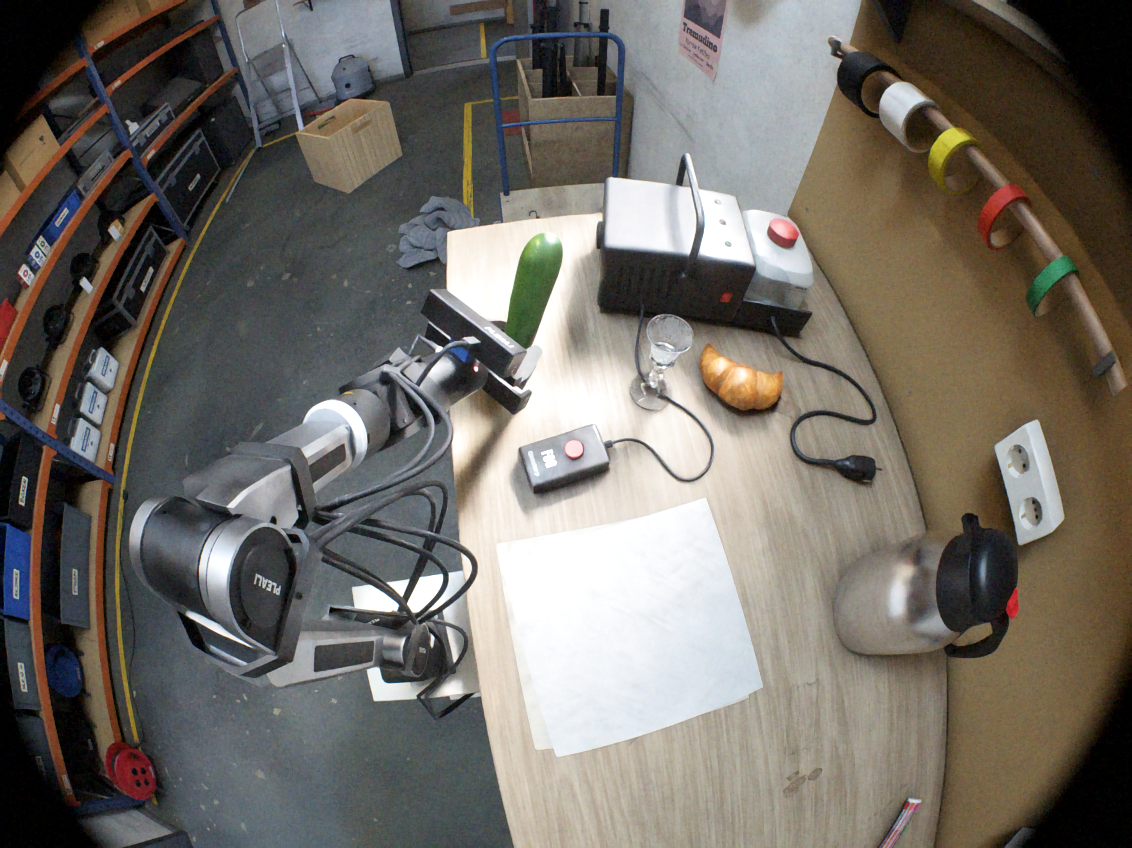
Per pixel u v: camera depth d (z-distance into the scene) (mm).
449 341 460
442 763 1082
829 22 406
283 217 2139
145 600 1211
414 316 1763
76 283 1207
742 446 580
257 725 1066
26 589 613
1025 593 283
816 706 426
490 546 529
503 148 1577
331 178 2129
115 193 1568
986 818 171
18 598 540
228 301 1869
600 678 461
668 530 533
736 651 467
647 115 1441
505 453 578
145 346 1791
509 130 2391
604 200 589
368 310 1786
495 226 754
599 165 1836
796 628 475
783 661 459
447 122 2494
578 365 631
